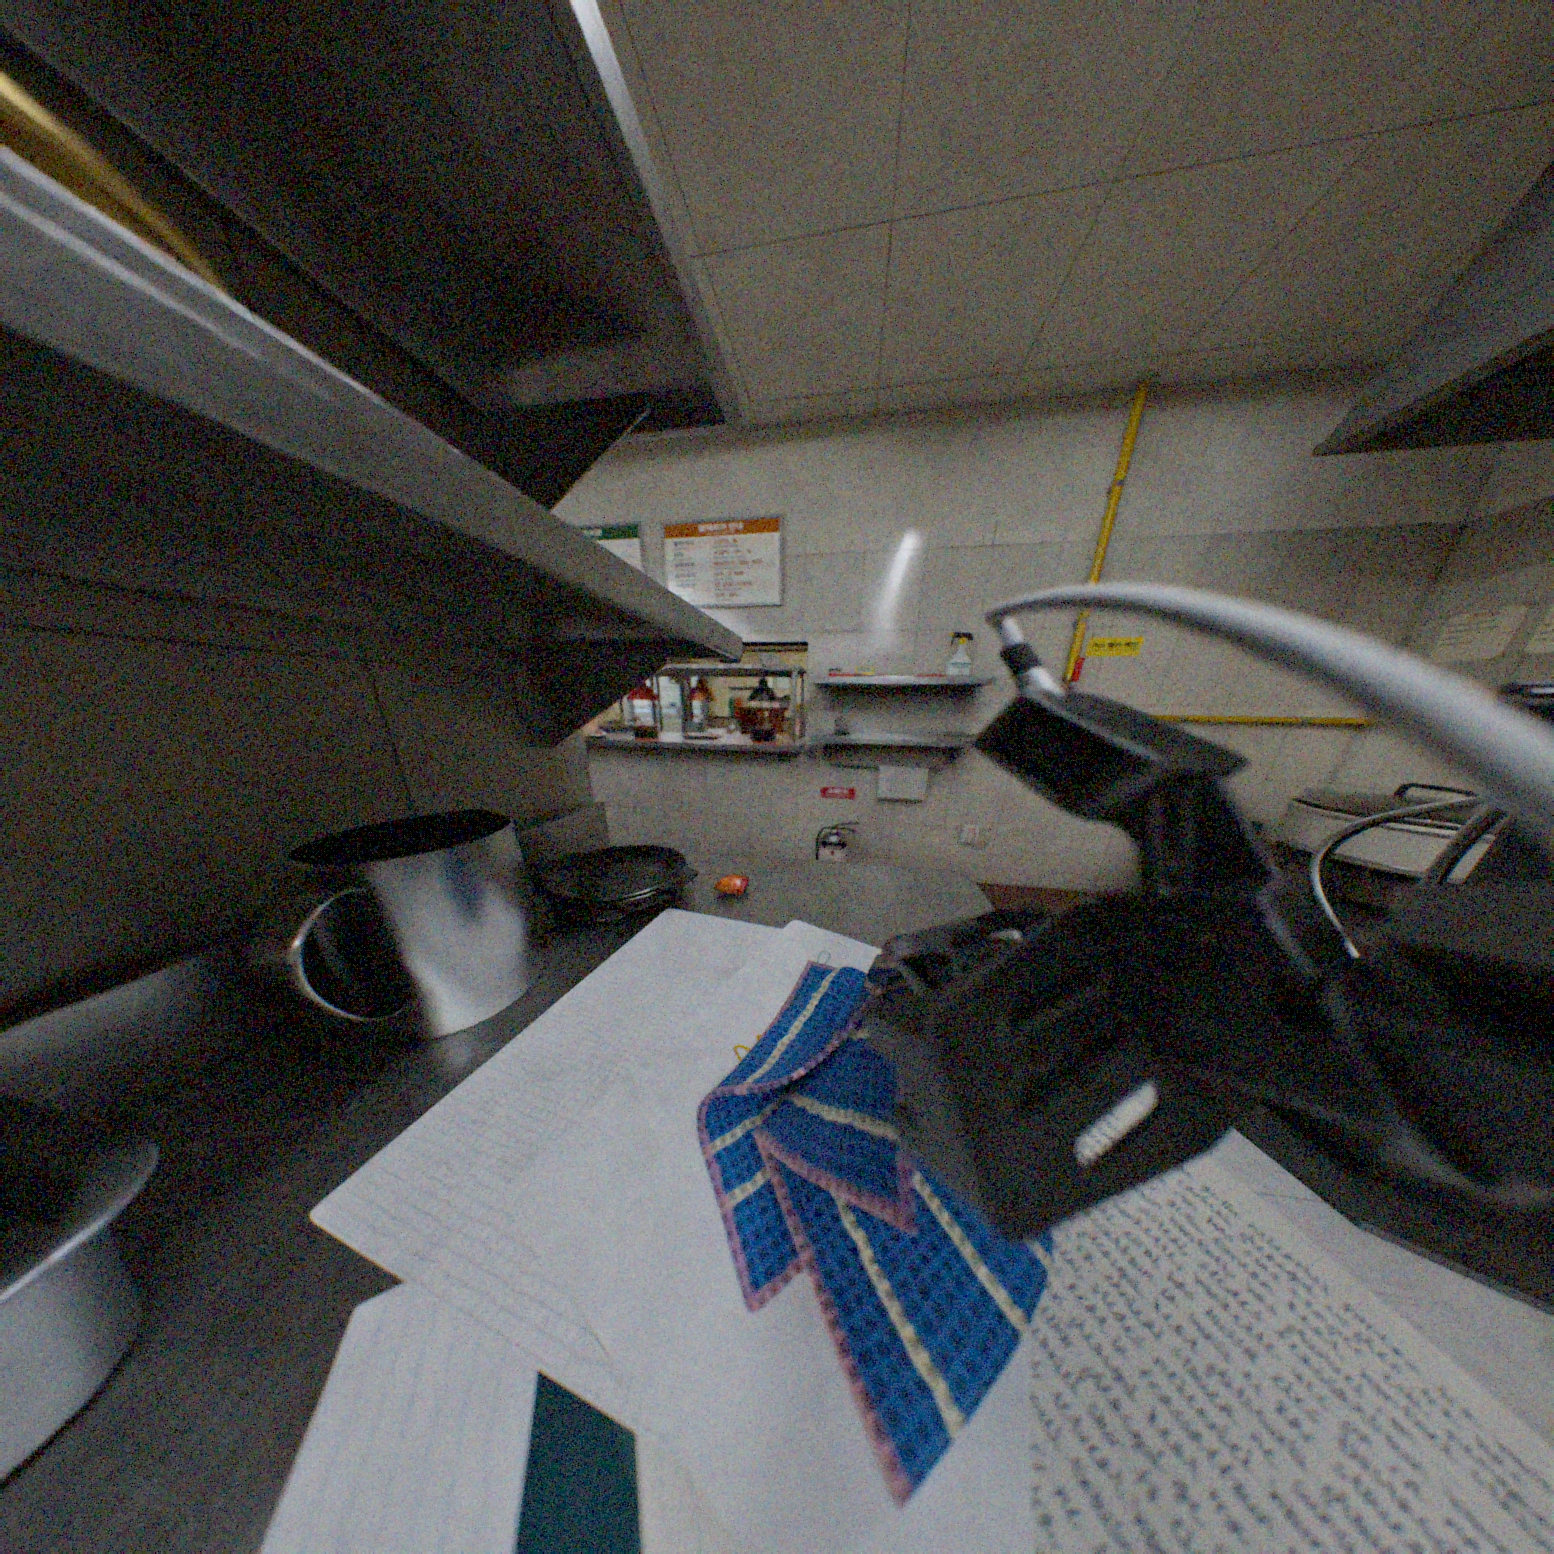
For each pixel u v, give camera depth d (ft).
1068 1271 0.502
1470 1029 0.182
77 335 0.215
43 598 0.613
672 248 0.808
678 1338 0.441
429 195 0.756
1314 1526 0.347
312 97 0.635
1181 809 0.284
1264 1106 0.972
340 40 0.580
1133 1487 0.363
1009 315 3.342
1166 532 4.432
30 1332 0.351
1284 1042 0.230
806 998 0.881
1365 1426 0.398
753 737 6.046
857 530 4.927
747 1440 0.381
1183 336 3.505
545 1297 0.472
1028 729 0.328
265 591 0.815
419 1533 0.338
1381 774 4.502
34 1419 0.361
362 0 0.547
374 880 0.700
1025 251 2.875
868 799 6.076
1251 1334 0.453
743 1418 0.393
